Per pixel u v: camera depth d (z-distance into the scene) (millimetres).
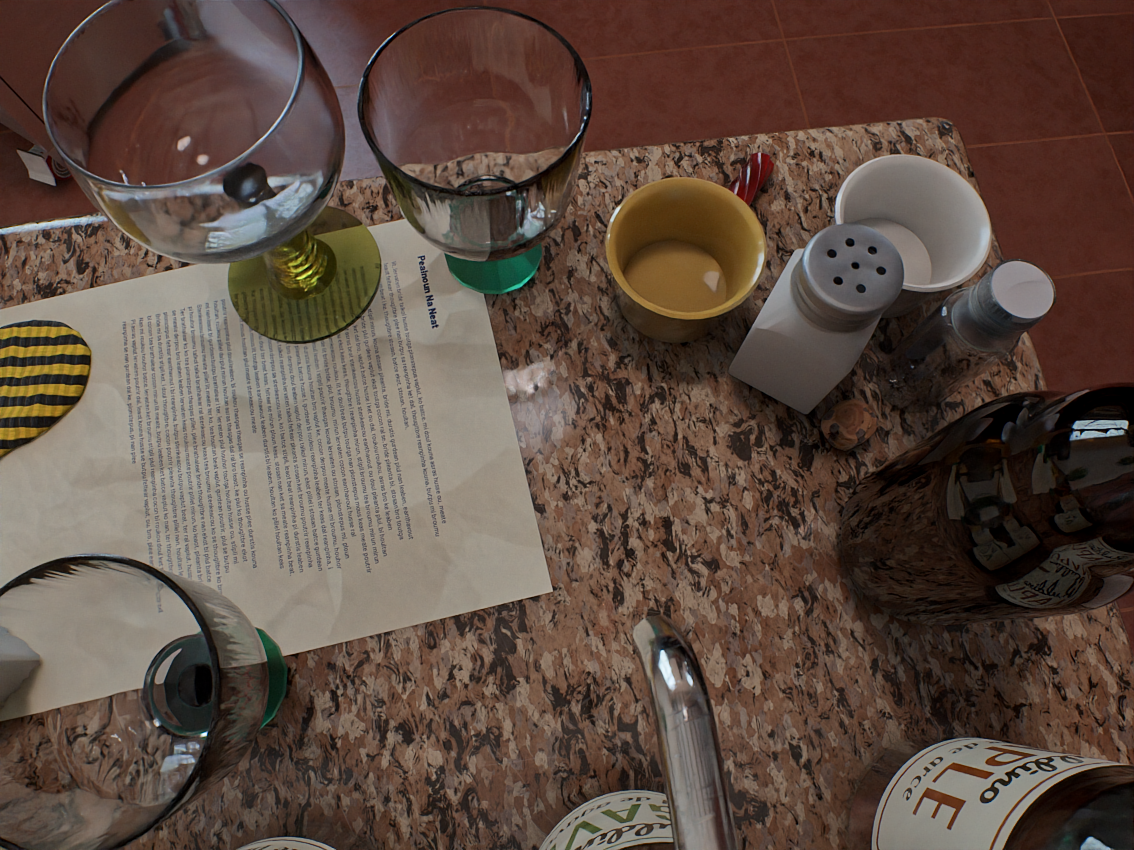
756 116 1495
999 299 275
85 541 348
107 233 396
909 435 363
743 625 337
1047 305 274
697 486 356
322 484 356
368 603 340
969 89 1516
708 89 1514
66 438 362
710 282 380
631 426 364
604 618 338
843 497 354
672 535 349
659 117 1494
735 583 343
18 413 360
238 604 340
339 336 378
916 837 248
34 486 355
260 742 323
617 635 336
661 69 1528
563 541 349
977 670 331
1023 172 1458
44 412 361
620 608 340
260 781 319
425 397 368
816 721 326
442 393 369
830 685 330
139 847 311
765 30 1558
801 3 1580
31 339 373
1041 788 210
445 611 339
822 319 291
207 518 351
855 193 364
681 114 1496
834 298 278
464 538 348
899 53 1542
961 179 352
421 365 373
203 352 375
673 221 374
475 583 342
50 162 1395
